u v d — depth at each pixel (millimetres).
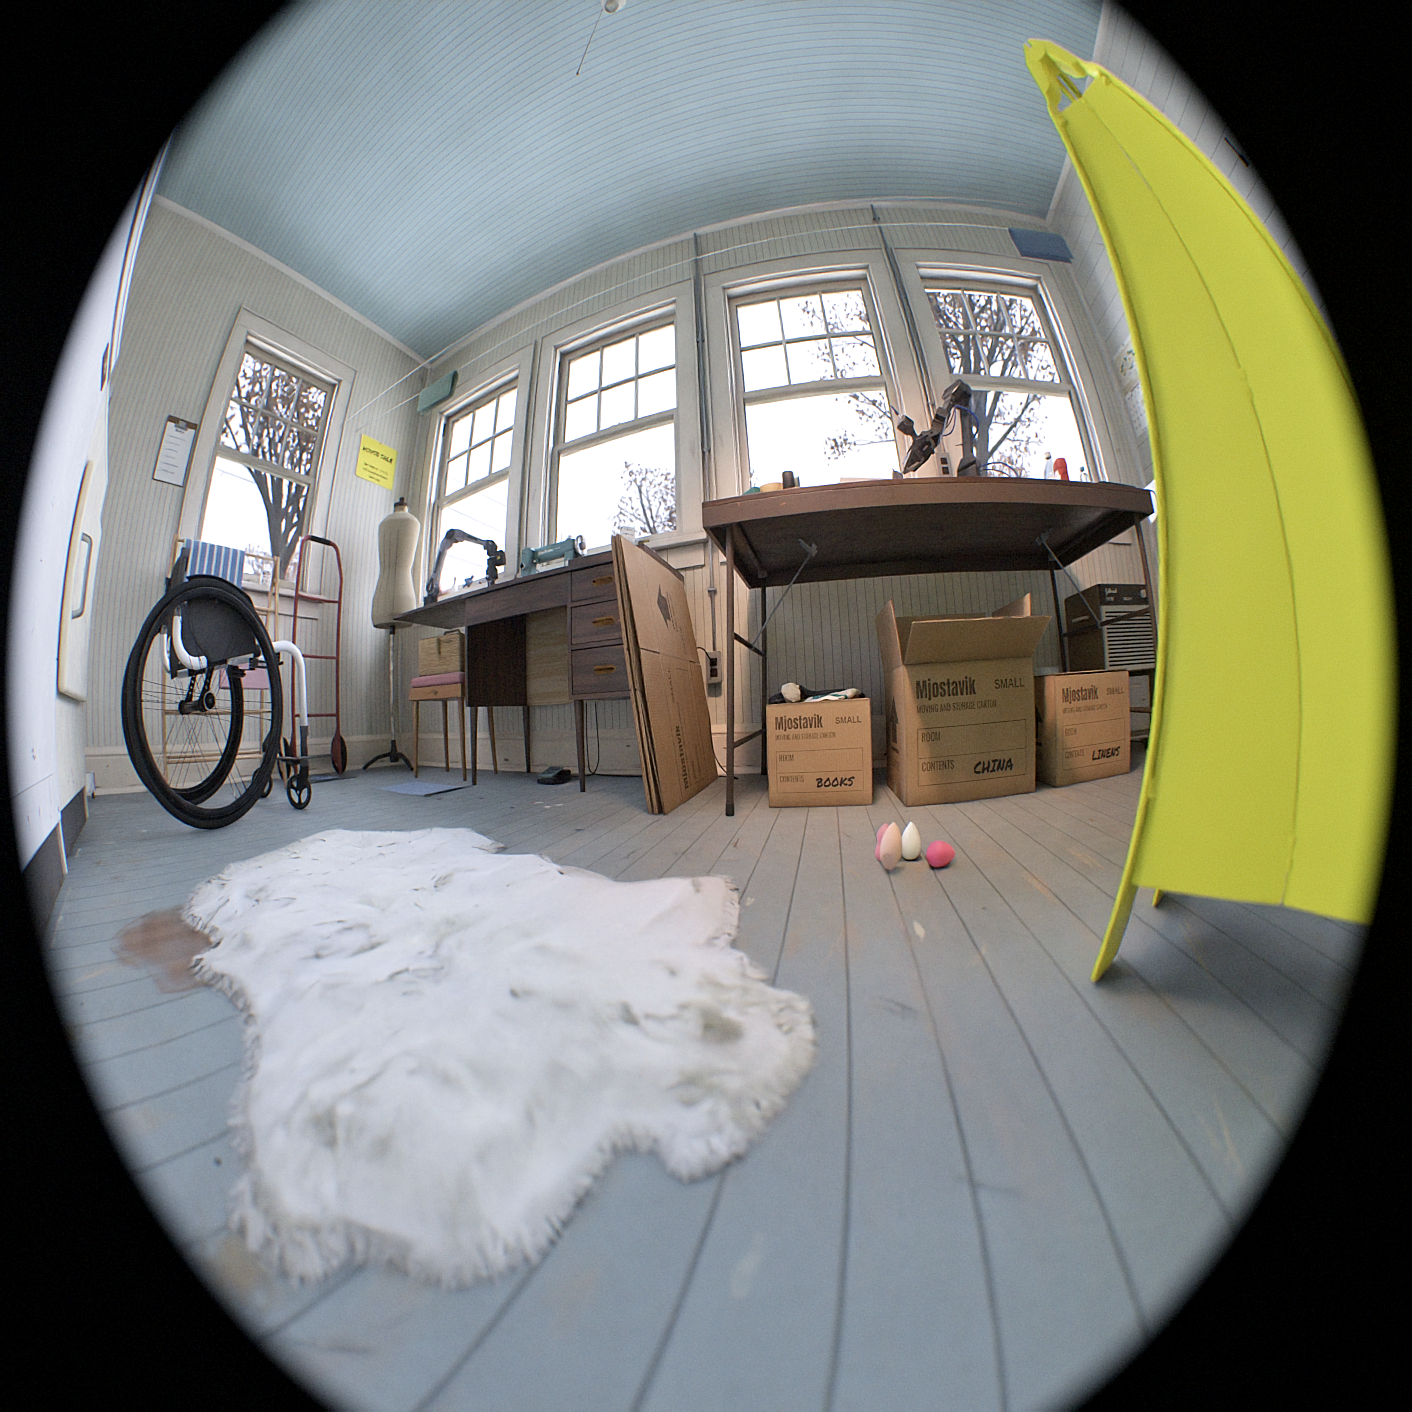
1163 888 210
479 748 2401
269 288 1147
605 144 1414
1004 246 1518
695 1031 318
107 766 518
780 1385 64
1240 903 196
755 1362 78
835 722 1196
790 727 1239
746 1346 88
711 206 1887
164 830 510
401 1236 105
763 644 1846
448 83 788
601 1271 130
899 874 667
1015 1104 189
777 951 493
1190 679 199
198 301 663
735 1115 244
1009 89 705
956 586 1694
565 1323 94
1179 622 208
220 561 1115
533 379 2387
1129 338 1101
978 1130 184
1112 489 833
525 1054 278
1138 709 922
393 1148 153
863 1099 249
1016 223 1470
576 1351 79
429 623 2211
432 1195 137
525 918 513
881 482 1059
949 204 1582
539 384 2346
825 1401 51
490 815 1245
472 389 2543
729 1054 300
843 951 470
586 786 1778
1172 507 200
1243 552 135
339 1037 223
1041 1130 157
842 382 1886
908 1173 174
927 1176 166
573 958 426
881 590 1796
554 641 2202
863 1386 53
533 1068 266
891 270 1745
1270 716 116
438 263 1854
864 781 1164
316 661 1982
